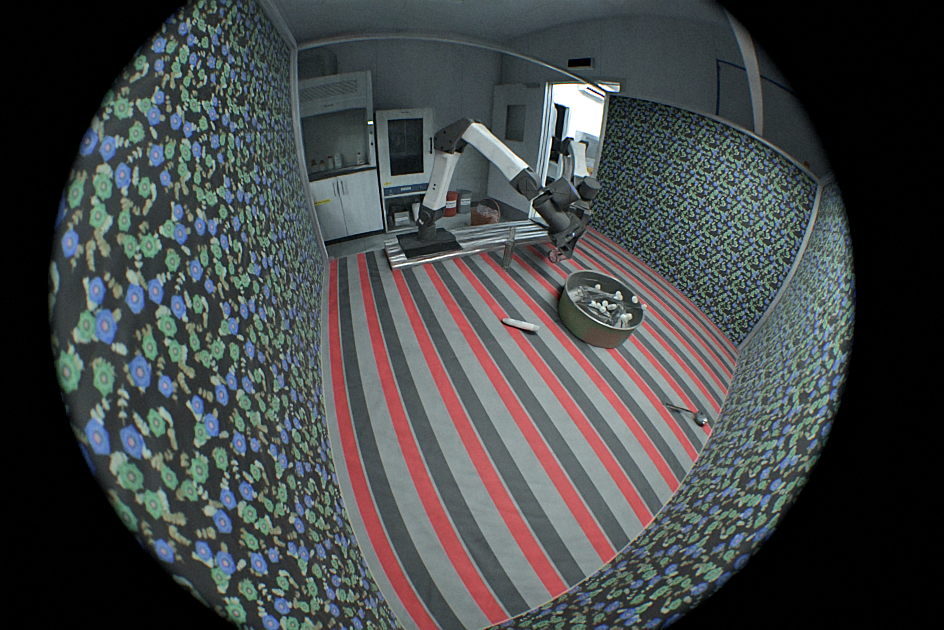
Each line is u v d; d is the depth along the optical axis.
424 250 0.781
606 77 1.121
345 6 0.726
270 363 0.248
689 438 0.283
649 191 0.755
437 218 0.746
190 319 0.113
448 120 2.610
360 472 0.306
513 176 0.519
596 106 2.950
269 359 0.248
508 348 0.532
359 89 1.577
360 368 0.478
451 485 0.301
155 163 0.052
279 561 0.060
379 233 2.828
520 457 0.337
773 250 0.243
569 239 0.571
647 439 0.318
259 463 0.135
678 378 0.419
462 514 0.259
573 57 1.254
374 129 2.130
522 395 0.437
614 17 0.542
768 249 0.267
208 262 0.149
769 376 0.148
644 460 0.284
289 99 0.385
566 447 0.343
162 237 0.080
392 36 0.368
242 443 0.127
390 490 0.287
